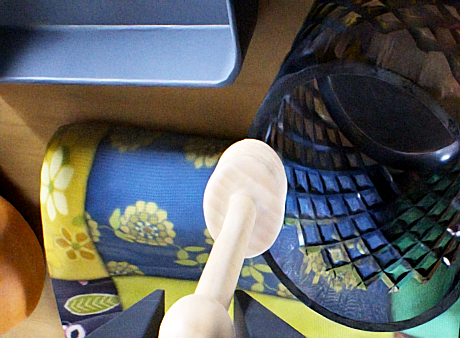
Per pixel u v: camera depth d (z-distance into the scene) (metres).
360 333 0.383
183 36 0.366
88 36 0.378
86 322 0.423
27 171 0.440
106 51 0.368
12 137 0.431
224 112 0.390
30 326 0.502
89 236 0.384
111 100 0.403
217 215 0.208
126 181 0.374
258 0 0.357
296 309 0.389
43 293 0.484
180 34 0.367
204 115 0.393
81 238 0.387
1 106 0.423
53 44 0.378
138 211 0.371
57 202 0.384
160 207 0.369
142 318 0.143
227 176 0.206
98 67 0.361
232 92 0.383
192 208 0.367
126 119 0.406
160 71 0.351
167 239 0.374
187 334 0.127
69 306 0.418
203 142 0.387
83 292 0.412
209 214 0.208
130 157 0.380
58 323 0.494
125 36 0.373
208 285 0.146
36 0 0.381
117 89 0.399
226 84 0.340
